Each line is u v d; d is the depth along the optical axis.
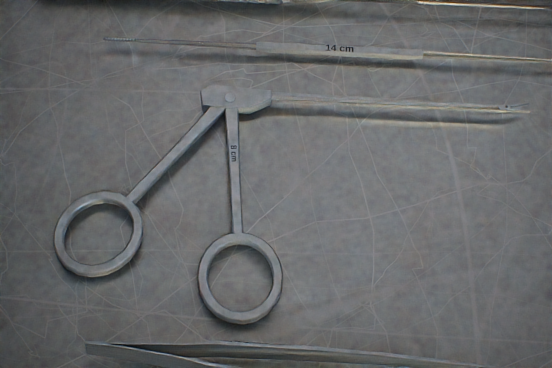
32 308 0.427
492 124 0.456
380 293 0.431
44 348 0.422
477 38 0.470
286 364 0.421
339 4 0.474
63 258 0.428
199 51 0.465
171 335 0.424
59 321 0.425
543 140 0.454
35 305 0.427
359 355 0.413
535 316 0.429
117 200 0.436
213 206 0.442
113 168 0.447
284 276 0.433
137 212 0.435
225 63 0.464
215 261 0.434
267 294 0.430
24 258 0.433
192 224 0.439
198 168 0.448
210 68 0.463
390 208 0.443
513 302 0.431
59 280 0.431
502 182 0.448
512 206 0.444
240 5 0.473
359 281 0.433
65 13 0.470
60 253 0.429
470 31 0.471
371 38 0.469
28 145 0.450
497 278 0.434
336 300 0.430
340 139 0.453
